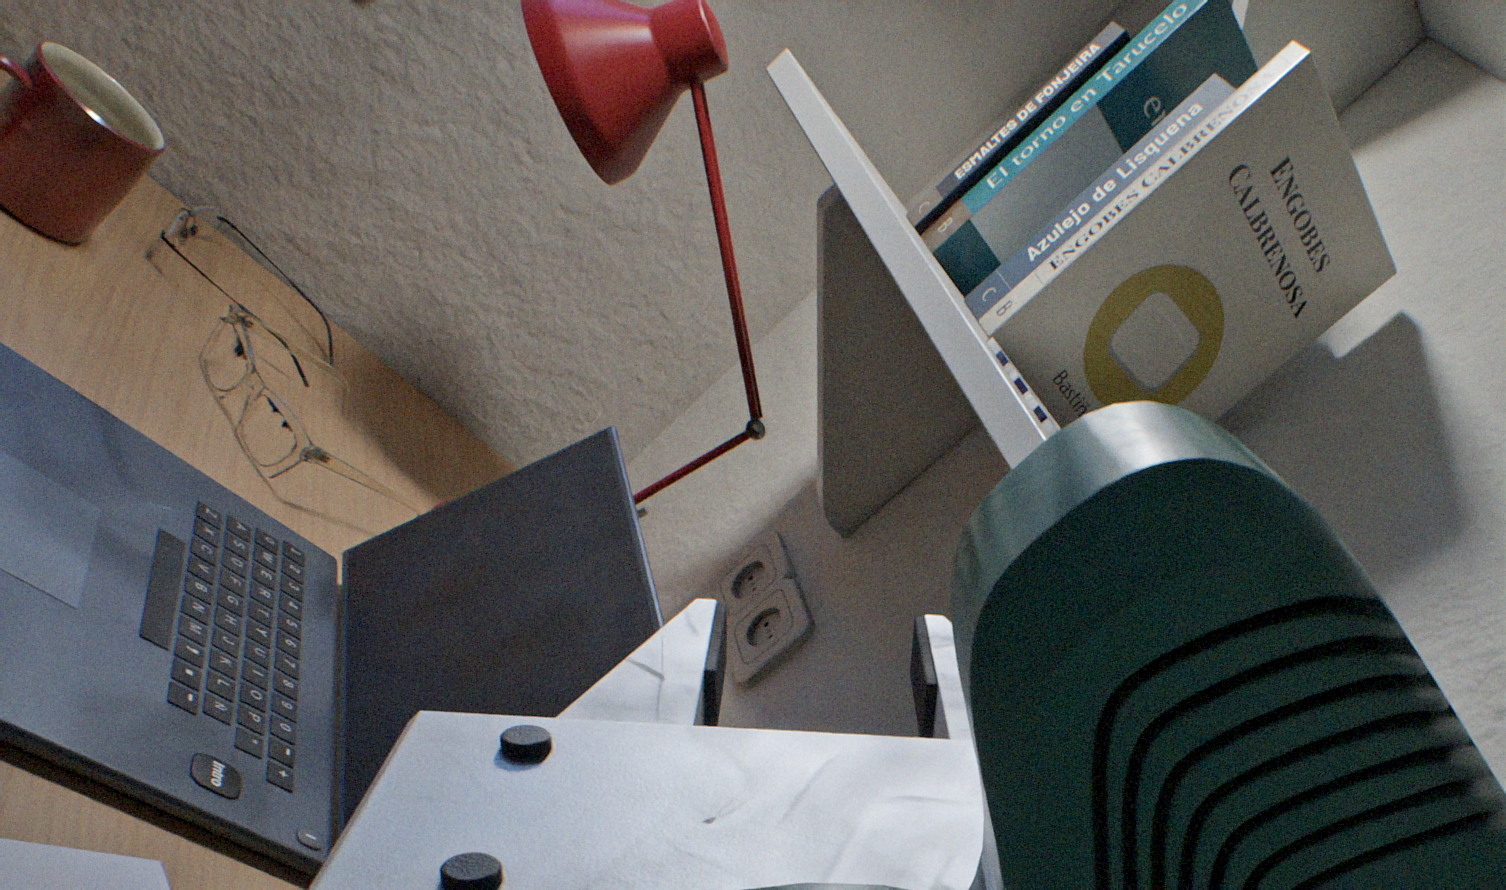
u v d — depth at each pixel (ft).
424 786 0.470
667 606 3.945
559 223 3.870
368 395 3.730
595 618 2.548
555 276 3.974
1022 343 2.516
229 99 3.398
